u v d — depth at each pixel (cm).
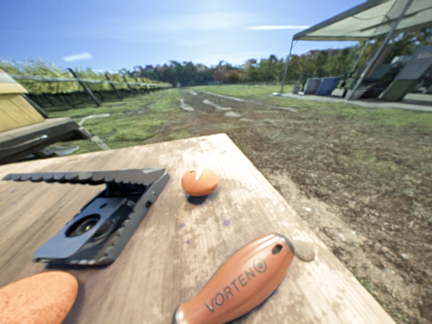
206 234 10.1
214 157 20.7
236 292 5.8
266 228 10.3
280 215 11.2
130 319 6.6
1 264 9.1
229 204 12.5
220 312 5.5
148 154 23.0
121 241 9.4
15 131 44.4
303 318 6.3
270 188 14.0
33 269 8.7
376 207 62.9
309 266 8.0
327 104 299.7
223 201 12.9
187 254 9.0
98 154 24.2
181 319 5.5
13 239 10.7
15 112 48.9
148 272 8.2
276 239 7.8
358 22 388.1
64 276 7.0
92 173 7.6
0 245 10.3
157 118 267.3
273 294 7.1
